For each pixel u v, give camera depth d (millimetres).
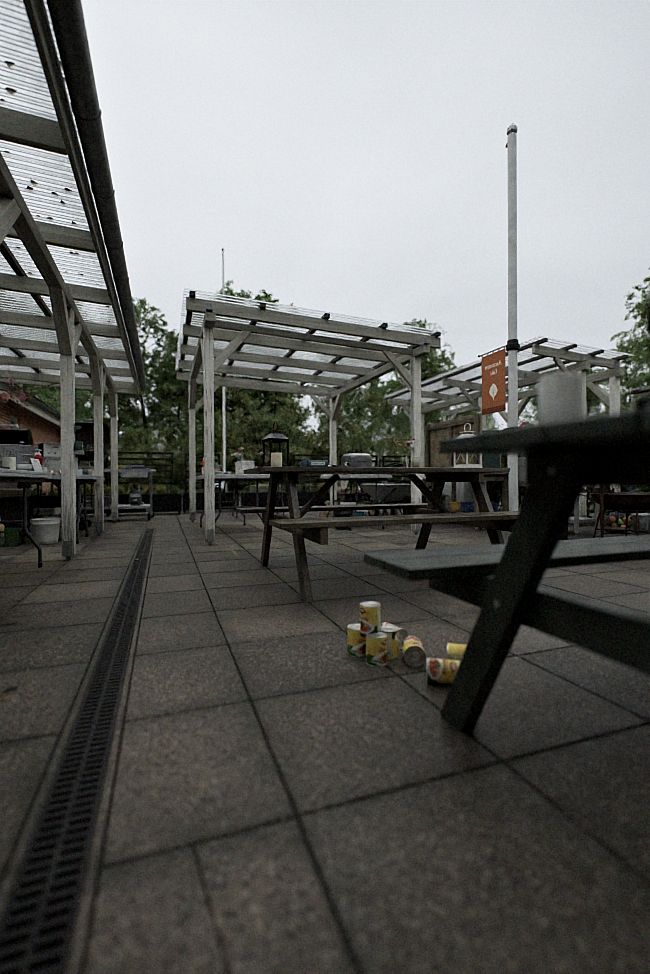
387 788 968
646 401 610
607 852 799
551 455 901
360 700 1356
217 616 2218
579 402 791
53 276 3242
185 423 24106
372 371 6533
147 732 1190
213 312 4461
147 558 3909
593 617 863
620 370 6434
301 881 746
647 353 26557
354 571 3289
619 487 6527
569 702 1337
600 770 1024
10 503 5304
